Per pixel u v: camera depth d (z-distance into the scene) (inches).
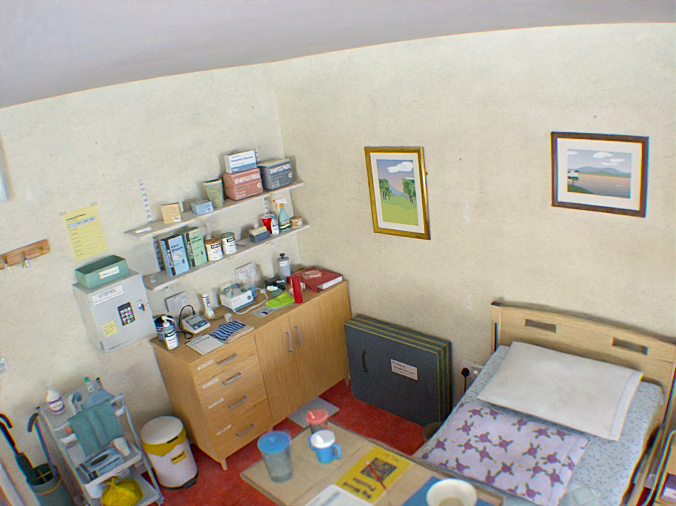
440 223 112.13
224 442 116.21
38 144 92.56
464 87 96.51
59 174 97.00
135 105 106.68
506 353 100.61
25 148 90.71
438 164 107.20
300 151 135.44
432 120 104.37
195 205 114.58
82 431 88.08
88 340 107.23
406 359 123.58
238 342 114.21
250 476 67.17
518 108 90.32
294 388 130.72
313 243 144.59
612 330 86.67
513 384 87.93
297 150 136.11
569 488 71.03
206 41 52.62
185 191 119.98
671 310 81.41
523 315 99.59
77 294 101.69
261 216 138.20
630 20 64.55
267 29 50.59
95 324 98.86
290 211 145.51
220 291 132.21
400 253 123.32
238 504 109.03
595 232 87.85
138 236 104.58
